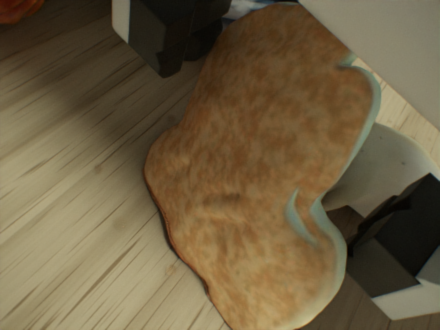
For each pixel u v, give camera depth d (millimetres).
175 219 96
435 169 107
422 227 71
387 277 72
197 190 88
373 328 98
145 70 131
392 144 98
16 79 117
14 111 111
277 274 77
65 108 115
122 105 121
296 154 70
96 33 136
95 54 130
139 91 125
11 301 84
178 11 79
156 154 103
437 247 70
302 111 70
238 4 135
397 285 71
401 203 75
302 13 77
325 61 70
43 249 91
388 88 155
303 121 69
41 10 137
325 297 74
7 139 105
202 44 93
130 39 89
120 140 113
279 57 75
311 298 75
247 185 76
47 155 105
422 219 72
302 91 71
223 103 83
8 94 114
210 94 87
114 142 112
